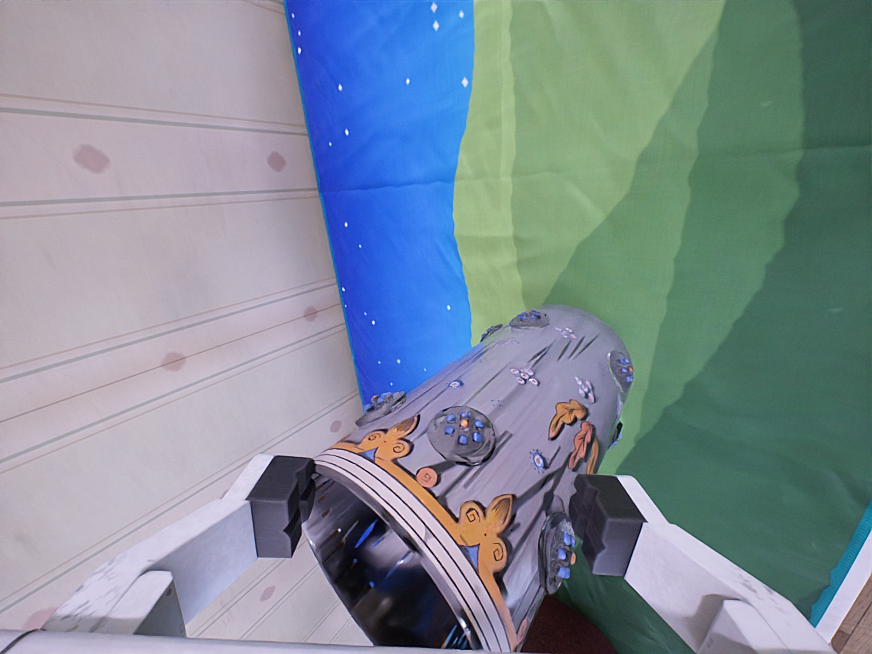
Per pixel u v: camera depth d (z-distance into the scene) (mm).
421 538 71
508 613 75
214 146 237
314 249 310
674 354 163
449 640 108
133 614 53
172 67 212
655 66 133
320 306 326
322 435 355
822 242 122
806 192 120
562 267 182
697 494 178
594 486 88
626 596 230
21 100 170
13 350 182
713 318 149
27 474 194
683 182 140
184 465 257
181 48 214
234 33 234
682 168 138
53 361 194
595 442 123
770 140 121
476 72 176
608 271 169
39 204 180
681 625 73
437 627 113
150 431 237
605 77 144
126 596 55
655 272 156
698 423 167
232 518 73
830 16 105
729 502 170
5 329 179
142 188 211
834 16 105
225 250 253
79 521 215
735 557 177
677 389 167
